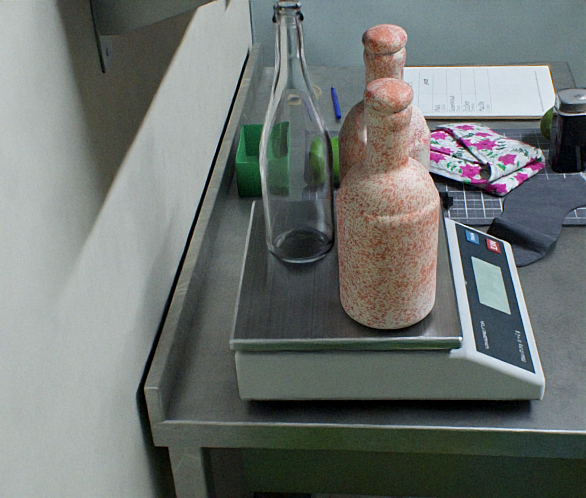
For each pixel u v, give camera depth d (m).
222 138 1.577
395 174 0.921
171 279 1.212
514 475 1.189
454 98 1.707
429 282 0.983
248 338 1.005
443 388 1.035
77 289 0.849
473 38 2.860
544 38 2.844
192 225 1.339
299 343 1.000
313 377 1.036
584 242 1.315
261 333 1.011
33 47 0.746
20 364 0.721
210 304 1.239
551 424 1.030
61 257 0.808
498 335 1.059
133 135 1.031
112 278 0.955
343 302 1.014
